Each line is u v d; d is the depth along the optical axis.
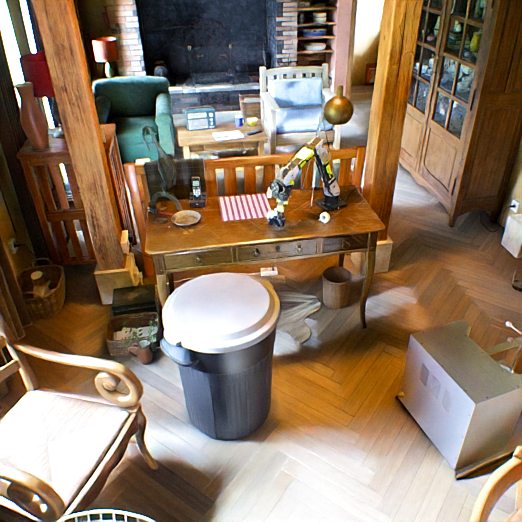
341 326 3.216
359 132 6.300
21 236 3.726
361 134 6.238
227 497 2.263
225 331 2.112
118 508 2.226
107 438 2.027
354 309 3.360
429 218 4.408
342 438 2.515
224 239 2.673
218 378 2.221
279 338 3.126
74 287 3.609
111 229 3.167
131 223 3.973
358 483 2.313
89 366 2.052
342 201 3.002
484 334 3.147
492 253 3.923
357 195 3.101
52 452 1.974
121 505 2.238
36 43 4.054
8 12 3.935
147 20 6.995
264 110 5.767
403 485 2.303
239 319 2.174
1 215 3.390
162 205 3.014
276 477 2.342
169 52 7.267
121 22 6.250
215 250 2.681
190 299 2.298
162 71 6.616
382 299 3.449
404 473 2.353
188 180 3.288
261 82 5.663
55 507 1.635
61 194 3.313
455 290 3.529
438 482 2.313
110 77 5.814
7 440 2.015
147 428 2.579
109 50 5.582
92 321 3.291
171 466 2.397
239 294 2.323
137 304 3.175
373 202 3.403
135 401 2.092
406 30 2.817
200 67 7.419
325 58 7.373
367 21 7.707
